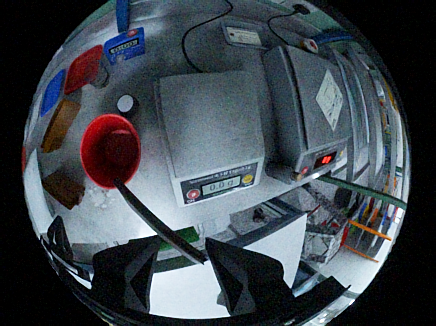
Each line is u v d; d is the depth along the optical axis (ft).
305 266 5.517
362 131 1.819
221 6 0.822
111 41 0.537
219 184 1.106
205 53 1.016
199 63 1.018
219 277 0.305
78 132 0.798
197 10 0.855
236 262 0.239
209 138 0.924
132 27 0.762
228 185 1.146
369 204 5.846
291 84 0.963
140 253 0.243
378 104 1.491
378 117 1.471
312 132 1.001
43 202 0.520
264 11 0.877
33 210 0.346
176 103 0.834
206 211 1.200
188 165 0.907
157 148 1.023
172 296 1.111
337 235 2.838
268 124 1.268
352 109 1.603
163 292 1.074
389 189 0.901
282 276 0.199
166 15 0.830
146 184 1.030
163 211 1.093
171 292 1.100
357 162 1.855
